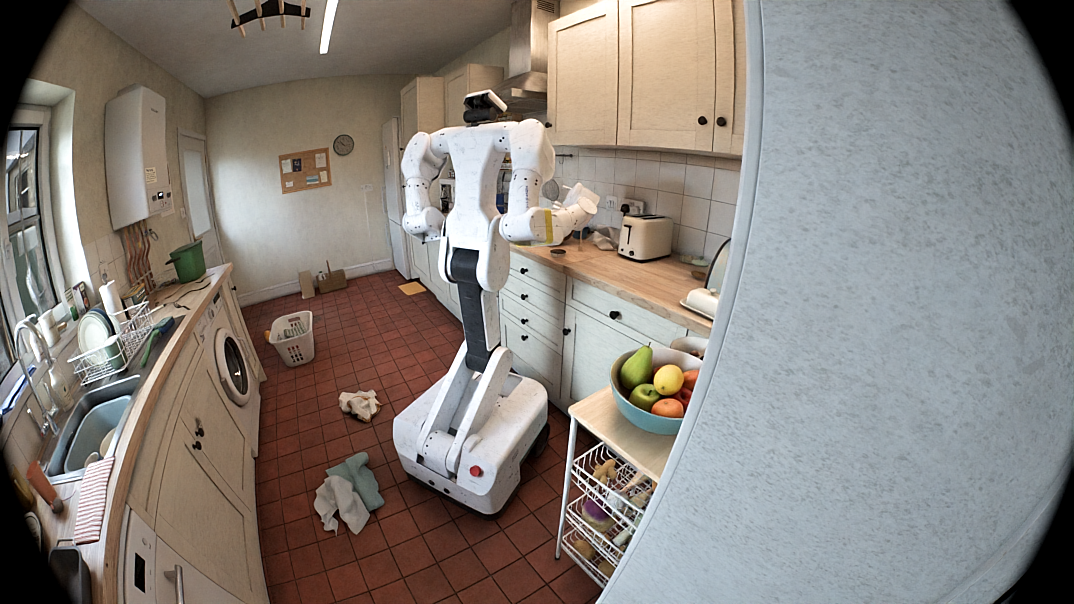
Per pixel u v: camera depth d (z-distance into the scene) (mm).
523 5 1604
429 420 1213
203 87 1634
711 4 772
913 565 72
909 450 97
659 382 597
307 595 735
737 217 178
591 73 1321
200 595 291
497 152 1013
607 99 1295
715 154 1132
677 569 275
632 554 339
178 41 766
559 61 1446
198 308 959
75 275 440
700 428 228
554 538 1137
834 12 80
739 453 201
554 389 1738
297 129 2765
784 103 127
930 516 74
